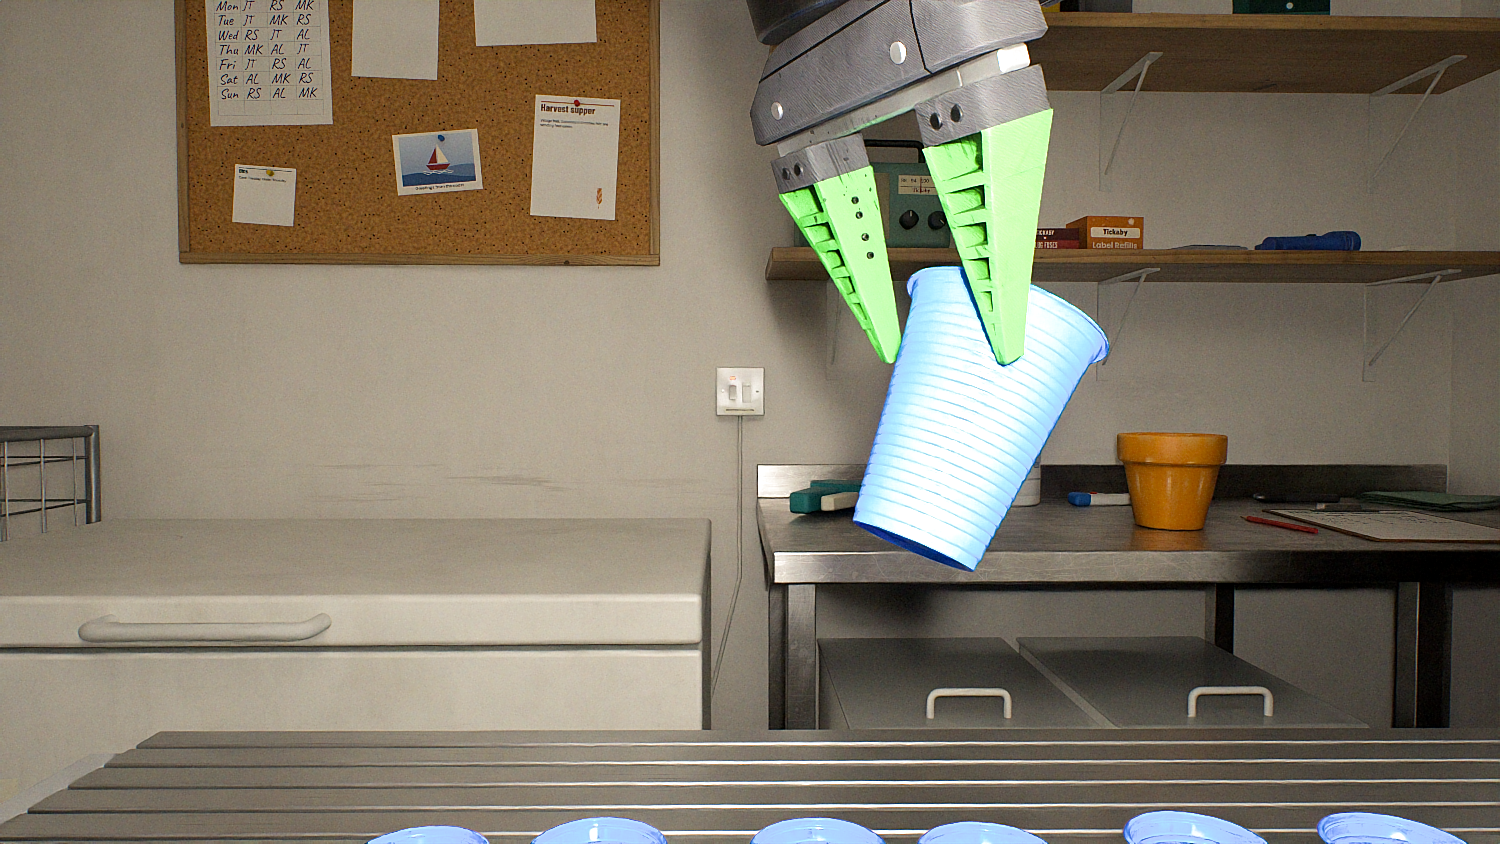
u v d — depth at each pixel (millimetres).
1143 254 1455
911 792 735
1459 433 1703
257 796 725
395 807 708
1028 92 247
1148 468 1286
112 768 779
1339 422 1721
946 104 252
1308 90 1681
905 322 1694
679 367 1686
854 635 1710
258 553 1256
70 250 1652
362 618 996
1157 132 1695
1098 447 1711
